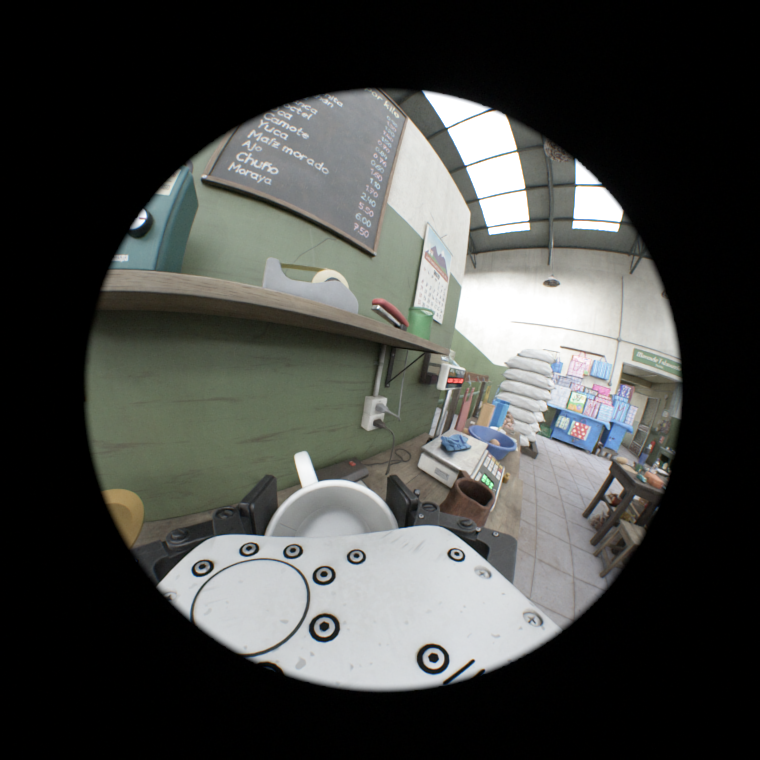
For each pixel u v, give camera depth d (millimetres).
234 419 294
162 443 187
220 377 257
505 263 4946
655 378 1980
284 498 390
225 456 291
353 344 468
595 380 3273
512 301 5028
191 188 64
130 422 136
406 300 568
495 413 1401
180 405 209
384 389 622
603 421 2426
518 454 1013
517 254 4544
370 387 567
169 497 195
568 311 3690
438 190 495
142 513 90
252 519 59
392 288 505
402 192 392
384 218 392
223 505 296
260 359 307
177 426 209
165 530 160
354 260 383
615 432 2236
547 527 1021
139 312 121
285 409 377
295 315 191
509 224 3700
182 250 108
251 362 295
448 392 683
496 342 5647
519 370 2564
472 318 6245
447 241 644
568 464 2199
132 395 137
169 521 183
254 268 242
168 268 92
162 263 80
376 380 556
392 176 331
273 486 88
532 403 2415
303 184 217
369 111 173
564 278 3564
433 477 604
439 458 555
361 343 487
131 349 124
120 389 117
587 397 2821
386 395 641
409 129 278
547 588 504
